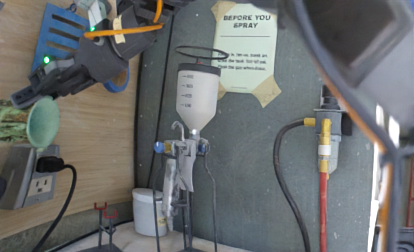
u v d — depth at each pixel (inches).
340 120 27.40
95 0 14.95
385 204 6.19
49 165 17.93
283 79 31.62
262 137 30.84
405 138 148.44
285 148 30.42
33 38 19.25
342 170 29.49
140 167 31.72
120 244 22.16
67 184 21.75
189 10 34.24
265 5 9.62
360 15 6.79
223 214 29.84
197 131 25.57
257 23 32.85
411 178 119.47
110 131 28.06
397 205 5.90
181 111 24.68
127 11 15.00
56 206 20.77
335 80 6.26
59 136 21.34
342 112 29.14
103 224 25.72
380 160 6.50
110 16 28.21
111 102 28.56
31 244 19.87
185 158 24.31
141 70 34.82
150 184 31.24
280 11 8.05
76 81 14.09
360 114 6.24
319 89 31.06
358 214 28.56
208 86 25.46
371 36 6.58
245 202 29.86
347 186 29.17
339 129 27.23
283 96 31.32
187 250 24.65
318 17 7.32
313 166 29.84
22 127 12.60
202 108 24.93
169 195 20.88
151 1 15.79
